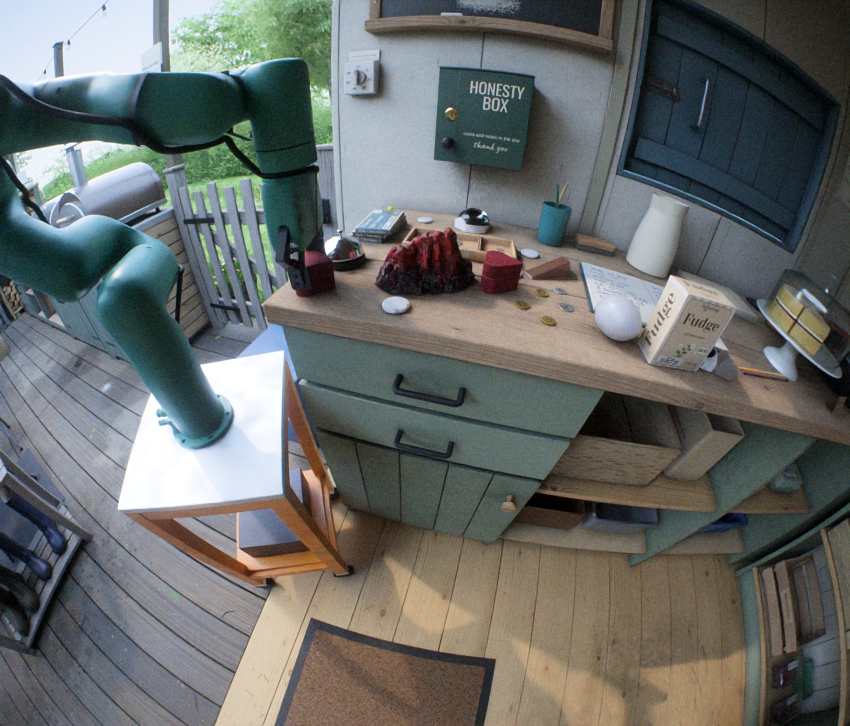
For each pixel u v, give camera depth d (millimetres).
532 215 768
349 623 780
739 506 583
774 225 541
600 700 555
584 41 408
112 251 298
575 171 658
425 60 553
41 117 101
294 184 317
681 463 630
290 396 689
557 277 550
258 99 233
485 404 492
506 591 878
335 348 490
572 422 472
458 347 407
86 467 987
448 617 814
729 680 449
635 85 463
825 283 509
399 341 424
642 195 638
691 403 363
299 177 317
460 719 557
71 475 930
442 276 467
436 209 824
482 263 575
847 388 317
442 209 820
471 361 417
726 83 369
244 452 454
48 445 998
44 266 190
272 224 345
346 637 741
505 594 871
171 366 360
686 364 371
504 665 690
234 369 591
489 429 530
